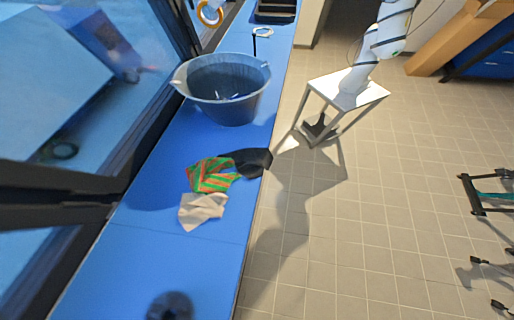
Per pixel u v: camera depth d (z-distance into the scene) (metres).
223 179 0.570
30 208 0.326
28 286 0.369
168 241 0.497
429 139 1.719
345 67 2.327
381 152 1.649
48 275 0.380
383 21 0.658
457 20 1.667
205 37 0.884
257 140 0.674
